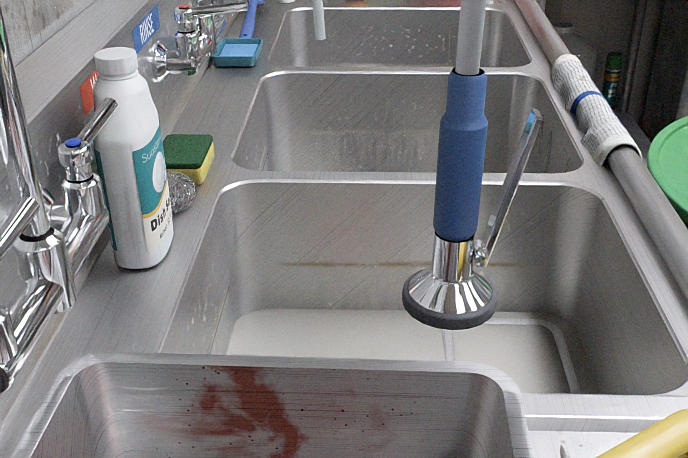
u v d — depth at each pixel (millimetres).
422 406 582
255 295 1132
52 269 610
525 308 1129
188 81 1292
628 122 2980
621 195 1001
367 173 1061
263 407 590
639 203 943
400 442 597
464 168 553
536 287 1112
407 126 1461
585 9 2970
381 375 572
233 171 1070
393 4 1810
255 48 1490
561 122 1219
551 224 1063
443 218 578
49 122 743
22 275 613
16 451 504
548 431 657
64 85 779
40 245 600
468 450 595
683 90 2416
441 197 572
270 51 1519
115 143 784
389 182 1043
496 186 1039
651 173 1103
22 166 573
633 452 517
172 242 911
